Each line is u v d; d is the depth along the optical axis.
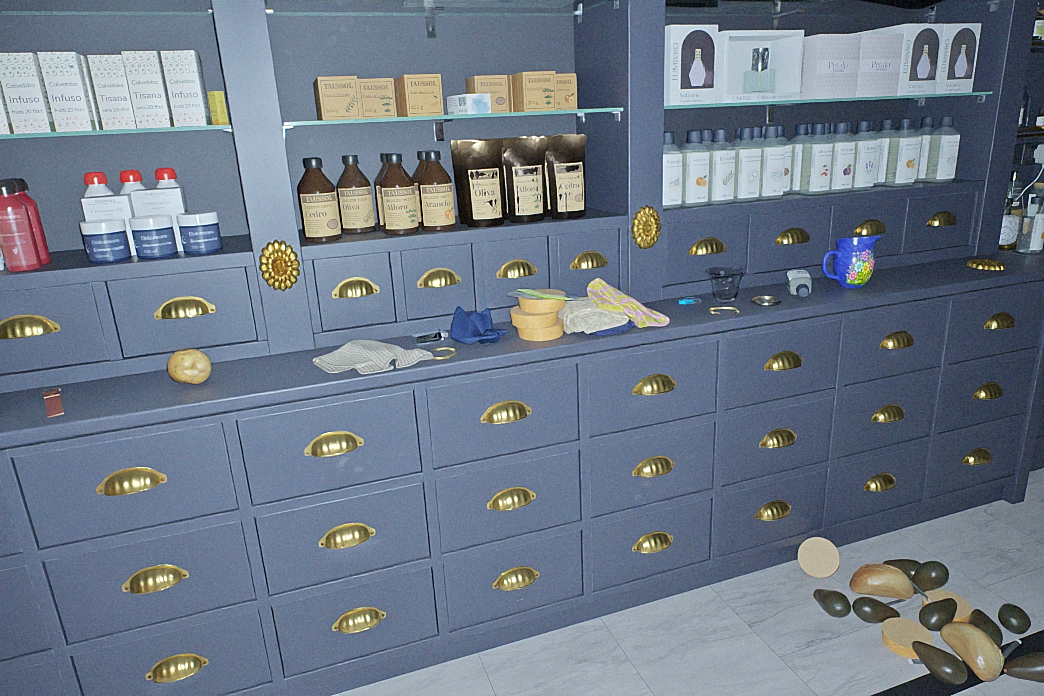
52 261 1.440
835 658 1.615
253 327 1.491
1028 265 1.983
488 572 1.606
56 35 1.479
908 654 1.602
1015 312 1.972
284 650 1.483
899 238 2.037
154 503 1.308
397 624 1.561
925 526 2.105
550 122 1.894
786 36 1.786
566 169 1.658
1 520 1.226
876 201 1.959
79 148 1.548
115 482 1.256
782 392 1.759
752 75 1.888
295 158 1.703
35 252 1.349
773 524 1.876
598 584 1.726
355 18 1.663
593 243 1.708
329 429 1.384
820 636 1.685
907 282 1.859
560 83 1.711
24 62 1.261
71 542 1.278
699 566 1.818
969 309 1.906
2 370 1.354
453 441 1.484
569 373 1.534
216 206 1.672
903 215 2.019
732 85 1.876
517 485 1.568
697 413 1.685
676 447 1.692
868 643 1.655
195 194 1.650
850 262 1.797
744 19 2.005
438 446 1.475
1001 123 2.031
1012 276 1.885
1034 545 1.989
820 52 1.808
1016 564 1.911
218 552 1.375
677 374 1.634
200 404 1.258
